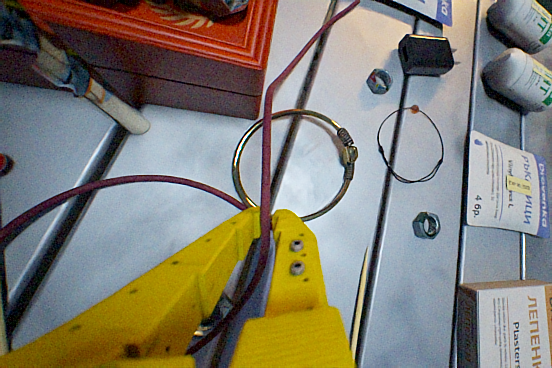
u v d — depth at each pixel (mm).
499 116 281
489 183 232
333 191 176
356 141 193
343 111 193
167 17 98
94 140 126
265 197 100
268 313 62
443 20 259
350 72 204
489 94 281
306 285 72
